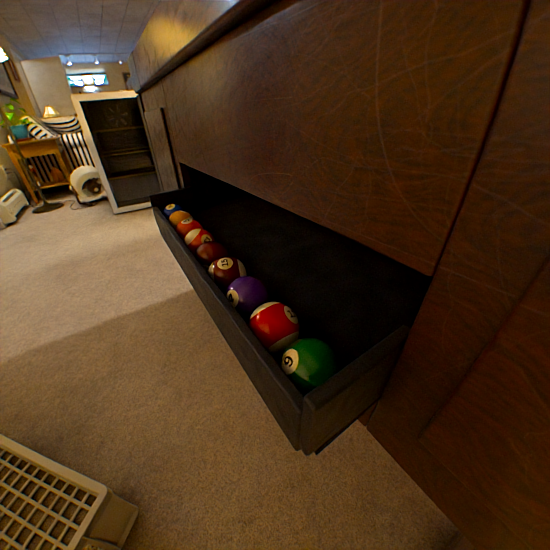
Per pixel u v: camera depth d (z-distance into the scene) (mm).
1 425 600
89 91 6177
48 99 4660
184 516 450
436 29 99
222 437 571
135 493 482
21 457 482
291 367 199
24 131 2270
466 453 148
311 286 347
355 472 498
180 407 636
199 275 317
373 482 481
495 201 104
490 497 141
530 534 123
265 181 265
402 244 151
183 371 728
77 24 3612
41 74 4416
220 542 417
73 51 4944
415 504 444
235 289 283
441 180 120
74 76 5861
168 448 554
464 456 150
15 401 657
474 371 129
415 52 109
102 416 621
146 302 1010
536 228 94
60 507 460
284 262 404
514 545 140
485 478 141
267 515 448
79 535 327
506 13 79
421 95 114
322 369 191
